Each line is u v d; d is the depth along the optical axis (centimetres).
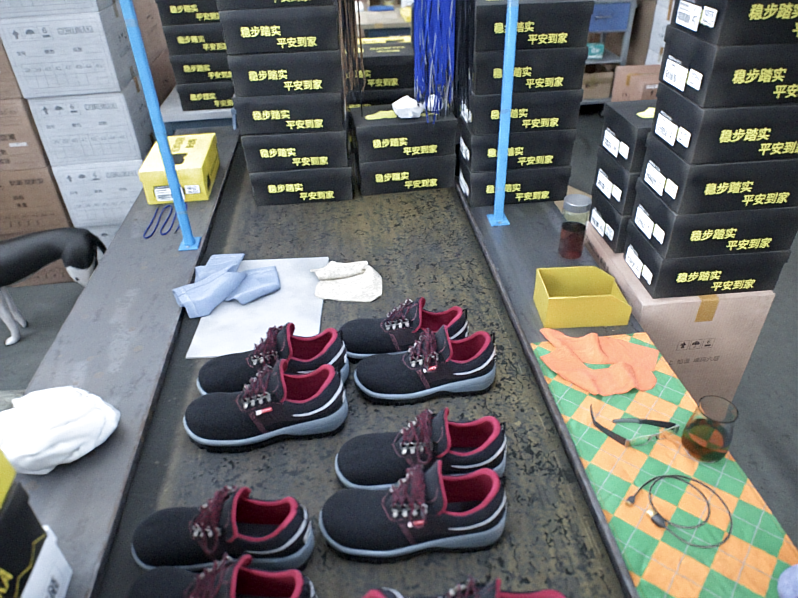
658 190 139.4
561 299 135.9
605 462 108.7
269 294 155.0
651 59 423.3
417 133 192.0
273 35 168.2
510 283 156.9
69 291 294.0
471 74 155.0
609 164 162.4
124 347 139.6
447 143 195.7
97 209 278.4
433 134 193.1
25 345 260.2
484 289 155.0
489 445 98.6
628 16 429.8
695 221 134.5
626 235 162.5
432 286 156.7
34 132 255.2
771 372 233.8
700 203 131.8
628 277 156.0
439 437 98.4
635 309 150.4
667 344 154.6
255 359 120.3
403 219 187.4
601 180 167.9
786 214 135.9
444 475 96.0
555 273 146.7
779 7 109.1
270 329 120.2
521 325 142.4
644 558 93.3
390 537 91.3
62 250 251.5
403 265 165.5
